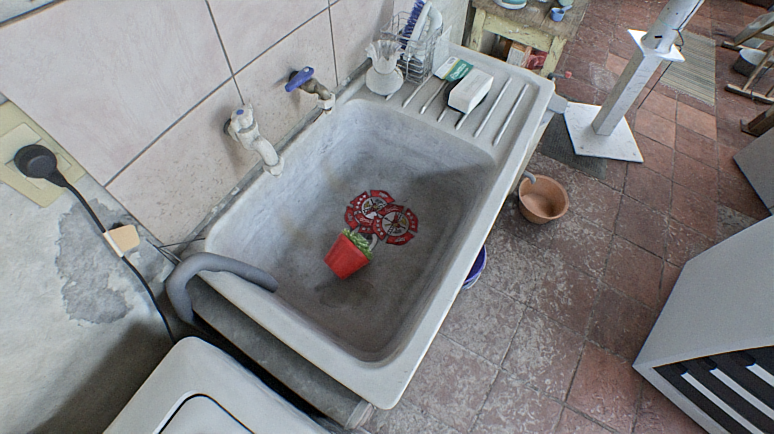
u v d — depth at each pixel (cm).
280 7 54.9
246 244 71.5
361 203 88.1
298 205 82.7
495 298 145.8
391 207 87.3
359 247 73.0
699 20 289.8
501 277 150.9
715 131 204.1
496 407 122.2
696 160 189.8
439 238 83.1
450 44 95.1
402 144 86.6
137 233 51.3
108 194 43.9
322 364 50.6
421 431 118.4
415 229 84.2
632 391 122.6
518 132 77.4
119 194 44.4
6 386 41.0
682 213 168.3
